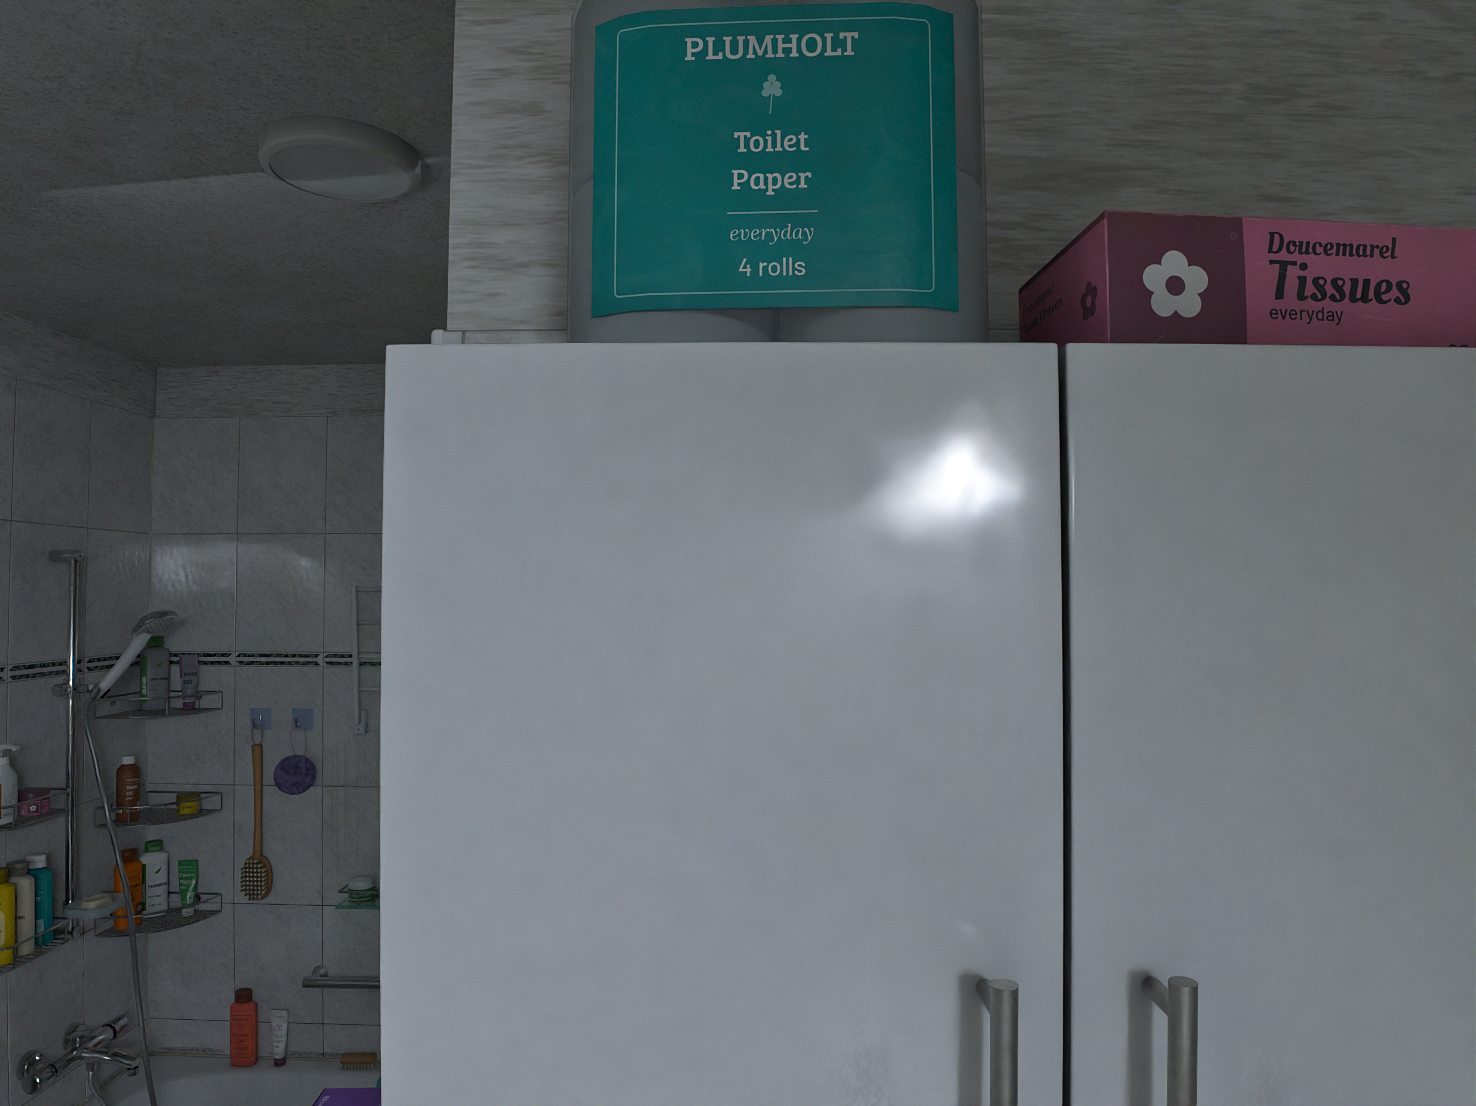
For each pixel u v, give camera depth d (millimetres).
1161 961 385
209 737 2549
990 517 392
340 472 2573
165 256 1732
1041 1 580
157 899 2465
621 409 394
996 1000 352
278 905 2531
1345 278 431
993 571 391
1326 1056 383
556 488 393
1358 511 391
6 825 1933
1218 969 384
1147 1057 383
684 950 386
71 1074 2218
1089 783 387
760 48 439
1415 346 395
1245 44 578
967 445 393
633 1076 384
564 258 576
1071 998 386
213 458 2577
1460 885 385
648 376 395
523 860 388
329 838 2537
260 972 2525
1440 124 575
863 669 390
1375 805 386
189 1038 2519
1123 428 393
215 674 2555
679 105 440
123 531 2457
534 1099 384
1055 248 574
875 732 389
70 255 1715
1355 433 392
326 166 1292
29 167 1348
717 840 388
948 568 391
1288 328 429
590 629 391
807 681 390
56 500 2207
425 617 392
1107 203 575
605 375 395
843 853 387
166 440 2580
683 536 392
